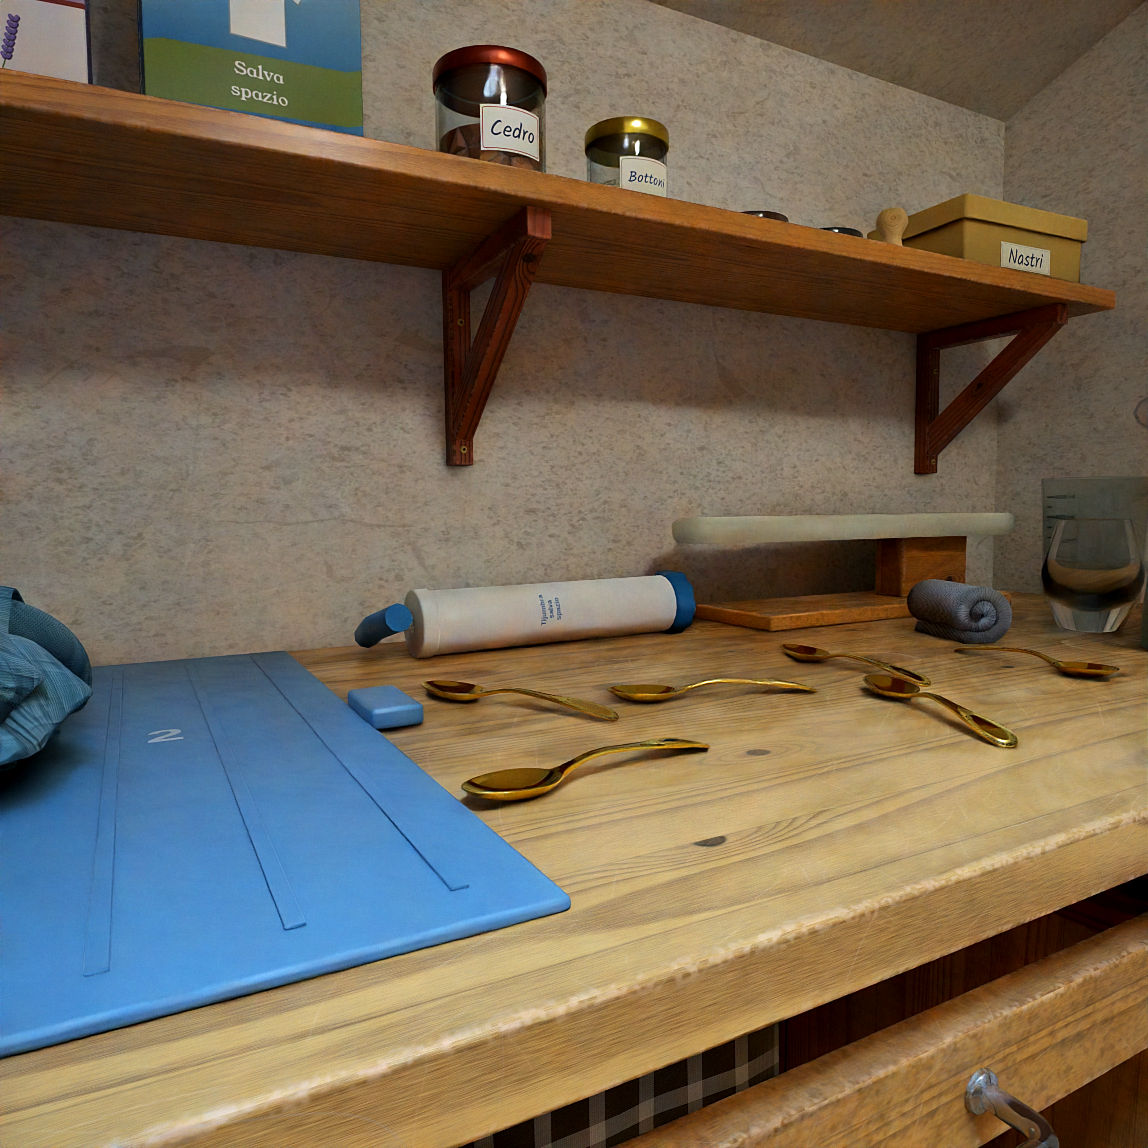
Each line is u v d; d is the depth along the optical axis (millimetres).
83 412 637
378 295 737
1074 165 1038
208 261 670
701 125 886
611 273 777
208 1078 173
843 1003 663
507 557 815
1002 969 536
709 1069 452
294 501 716
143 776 360
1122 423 1006
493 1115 192
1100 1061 340
